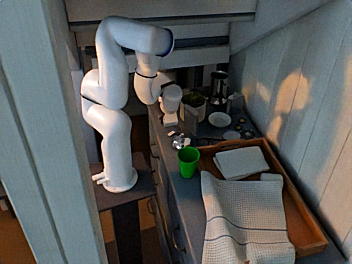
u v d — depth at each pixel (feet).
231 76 5.698
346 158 3.144
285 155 4.252
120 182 3.675
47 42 0.983
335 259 3.271
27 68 1.007
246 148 4.330
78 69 4.677
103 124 3.220
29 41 0.964
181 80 8.557
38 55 0.996
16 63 0.987
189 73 8.413
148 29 2.881
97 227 1.700
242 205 3.682
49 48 0.995
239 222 3.493
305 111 3.698
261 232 3.415
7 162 1.174
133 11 3.707
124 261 4.563
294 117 3.932
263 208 3.671
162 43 3.090
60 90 1.085
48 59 1.013
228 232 3.239
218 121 4.922
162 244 5.210
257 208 3.665
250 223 3.498
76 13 3.510
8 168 1.190
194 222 3.496
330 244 3.404
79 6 3.480
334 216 3.434
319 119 3.470
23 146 1.159
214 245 3.249
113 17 2.990
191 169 3.866
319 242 3.236
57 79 1.060
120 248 4.352
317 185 3.655
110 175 3.613
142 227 6.151
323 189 3.557
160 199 5.306
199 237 3.356
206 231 3.410
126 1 3.617
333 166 3.346
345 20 2.929
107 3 3.560
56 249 1.535
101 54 2.894
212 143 4.436
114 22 2.948
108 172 3.601
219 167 4.082
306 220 3.551
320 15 3.246
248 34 4.550
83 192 1.385
